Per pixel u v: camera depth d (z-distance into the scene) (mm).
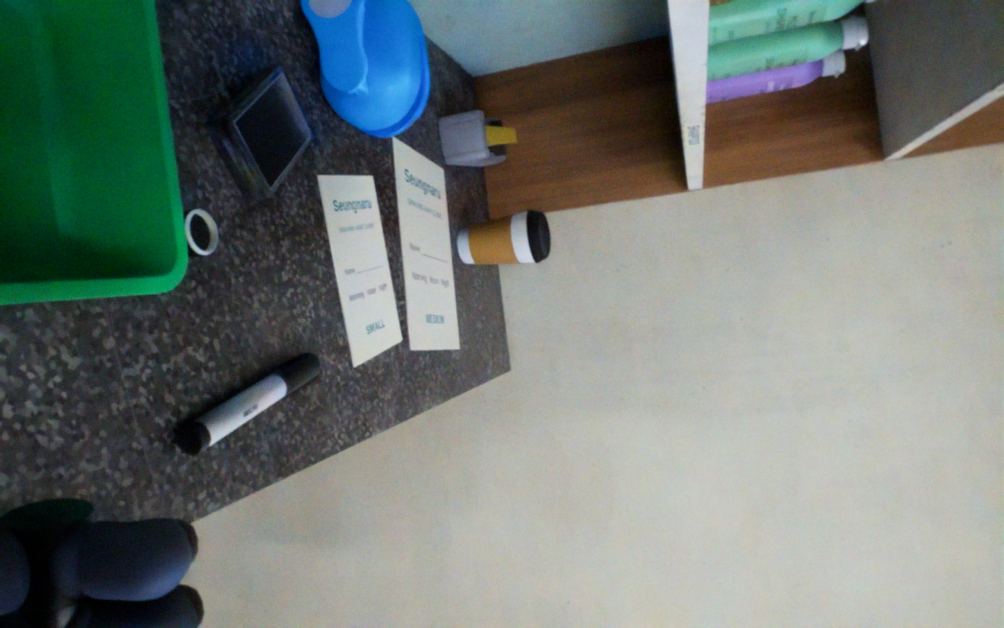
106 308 339
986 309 872
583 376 1028
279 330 478
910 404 902
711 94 767
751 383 959
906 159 893
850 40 641
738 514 970
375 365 611
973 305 877
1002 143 829
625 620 1022
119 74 309
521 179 996
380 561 1138
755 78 746
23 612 91
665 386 994
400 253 691
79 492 312
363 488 1142
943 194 882
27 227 298
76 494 311
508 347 1061
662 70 934
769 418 954
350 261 584
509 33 864
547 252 856
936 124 667
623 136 952
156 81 307
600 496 1027
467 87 981
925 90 685
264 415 451
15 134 298
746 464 965
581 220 1021
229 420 392
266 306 467
